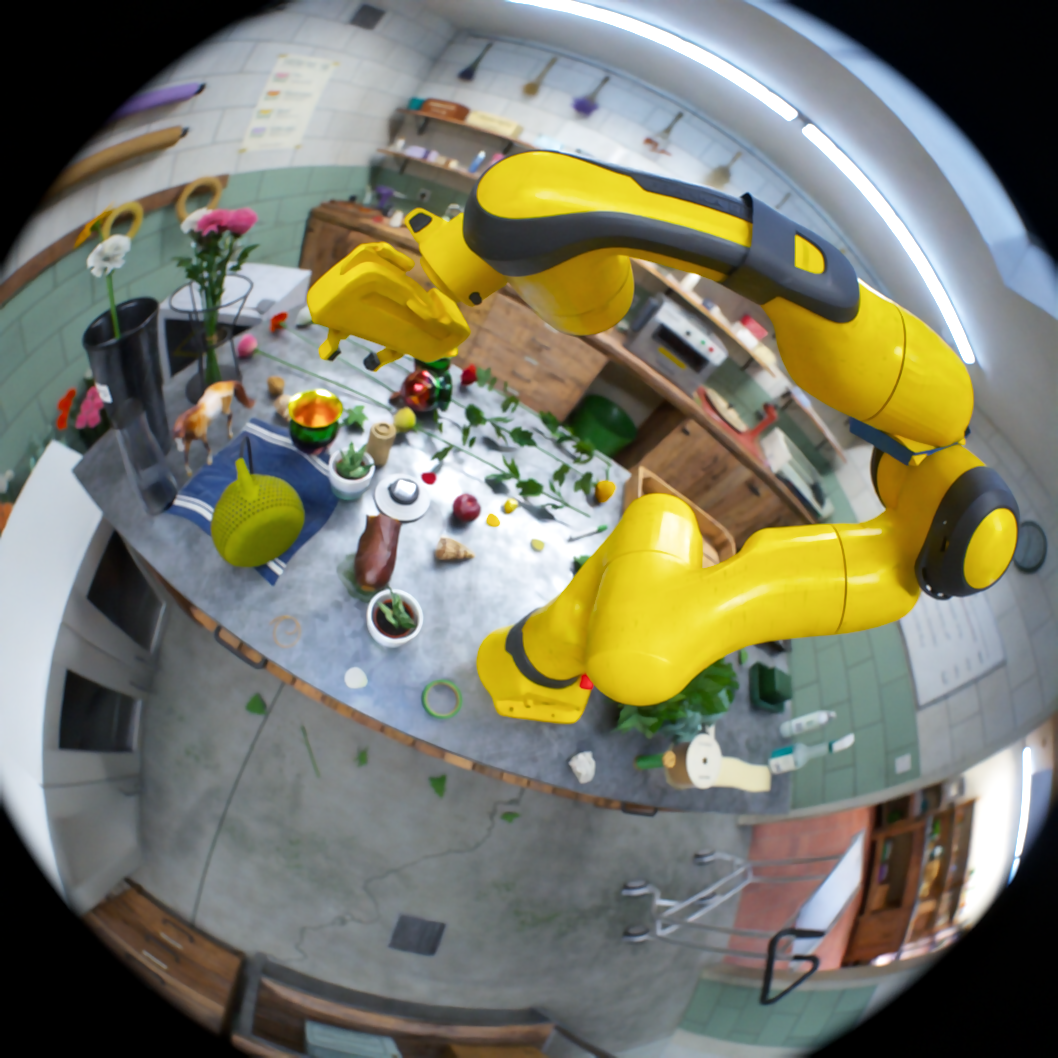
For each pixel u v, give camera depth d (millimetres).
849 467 2144
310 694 952
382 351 381
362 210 1535
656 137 1180
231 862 596
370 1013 318
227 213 290
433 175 1623
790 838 1652
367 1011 324
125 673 577
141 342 267
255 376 654
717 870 1339
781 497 2148
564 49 742
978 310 444
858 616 233
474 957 739
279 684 1073
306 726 1047
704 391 2212
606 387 2567
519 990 663
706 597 285
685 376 1875
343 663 486
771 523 2300
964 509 127
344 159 1248
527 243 162
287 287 938
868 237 942
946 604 1043
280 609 475
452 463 800
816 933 330
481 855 1049
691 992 726
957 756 595
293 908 604
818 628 259
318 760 1001
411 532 662
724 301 1869
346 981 462
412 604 538
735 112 740
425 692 512
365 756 1082
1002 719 423
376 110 1025
